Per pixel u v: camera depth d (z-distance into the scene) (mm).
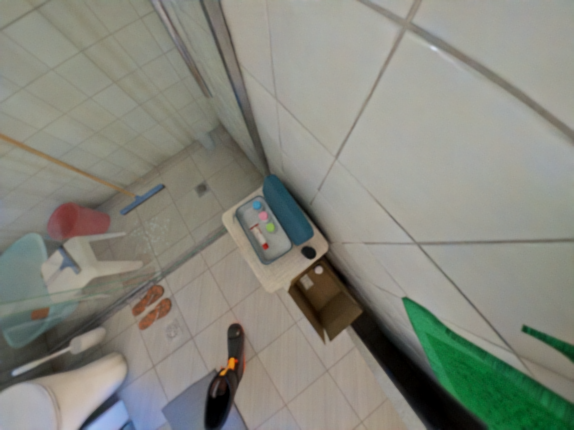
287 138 337
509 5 53
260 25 185
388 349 866
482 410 81
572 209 68
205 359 925
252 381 877
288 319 953
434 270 189
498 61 65
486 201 101
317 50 143
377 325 882
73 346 861
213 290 1034
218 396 701
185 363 927
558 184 69
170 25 182
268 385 865
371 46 105
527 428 58
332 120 185
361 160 185
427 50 83
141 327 989
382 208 207
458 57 76
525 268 101
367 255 356
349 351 882
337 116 175
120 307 1039
